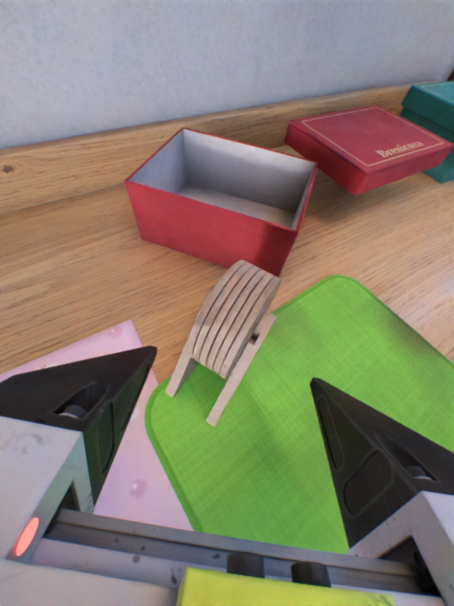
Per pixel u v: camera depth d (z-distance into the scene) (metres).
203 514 0.145
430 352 0.214
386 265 0.272
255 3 0.253
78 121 0.256
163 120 0.297
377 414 0.093
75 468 0.052
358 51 0.354
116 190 0.311
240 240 0.216
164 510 0.147
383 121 0.310
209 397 0.181
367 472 0.073
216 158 0.281
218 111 0.322
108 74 0.239
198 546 0.051
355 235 0.296
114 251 0.256
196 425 0.170
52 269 0.238
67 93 0.235
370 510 0.068
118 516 0.144
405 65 0.419
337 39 0.325
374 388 0.193
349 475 0.080
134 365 0.092
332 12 0.296
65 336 0.202
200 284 0.240
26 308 0.213
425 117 0.358
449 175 0.364
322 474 0.160
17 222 0.269
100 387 0.074
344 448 0.085
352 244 0.287
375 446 0.071
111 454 0.078
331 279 0.251
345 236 0.294
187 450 0.162
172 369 0.194
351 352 0.208
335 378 0.195
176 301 0.228
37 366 0.187
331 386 0.112
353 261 0.272
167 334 0.210
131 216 0.286
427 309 0.243
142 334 0.208
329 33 0.314
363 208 0.327
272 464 0.161
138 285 0.235
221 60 0.279
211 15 0.243
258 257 0.225
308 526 0.145
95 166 0.284
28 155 0.244
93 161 0.279
